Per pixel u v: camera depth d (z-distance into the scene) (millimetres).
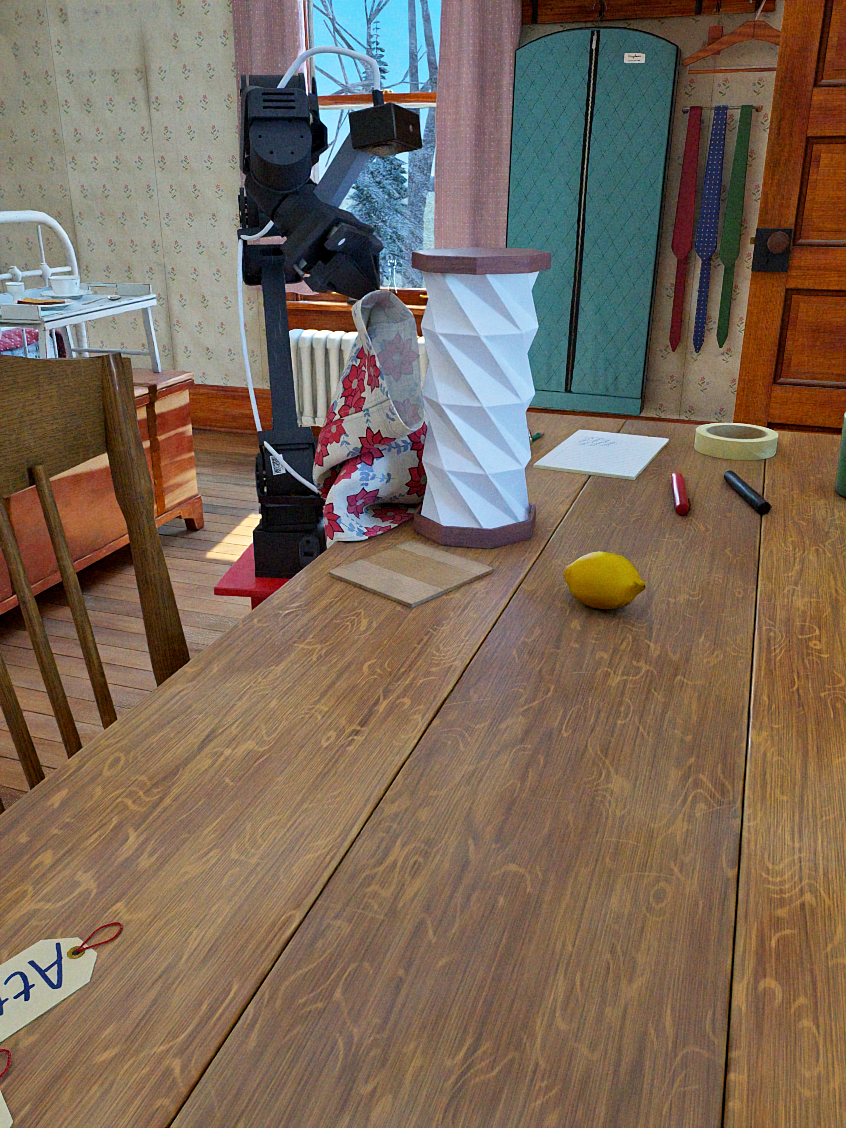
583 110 3387
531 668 709
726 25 3258
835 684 686
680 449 1282
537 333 3705
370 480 974
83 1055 396
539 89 3412
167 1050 398
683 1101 376
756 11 3157
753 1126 366
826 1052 397
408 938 457
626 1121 368
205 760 597
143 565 800
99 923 466
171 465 3018
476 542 938
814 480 1149
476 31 3421
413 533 979
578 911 473
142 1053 397
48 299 2730
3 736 2019
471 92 3490
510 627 774
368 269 958
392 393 962
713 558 913
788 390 2697
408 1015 415
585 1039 403
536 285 3647
